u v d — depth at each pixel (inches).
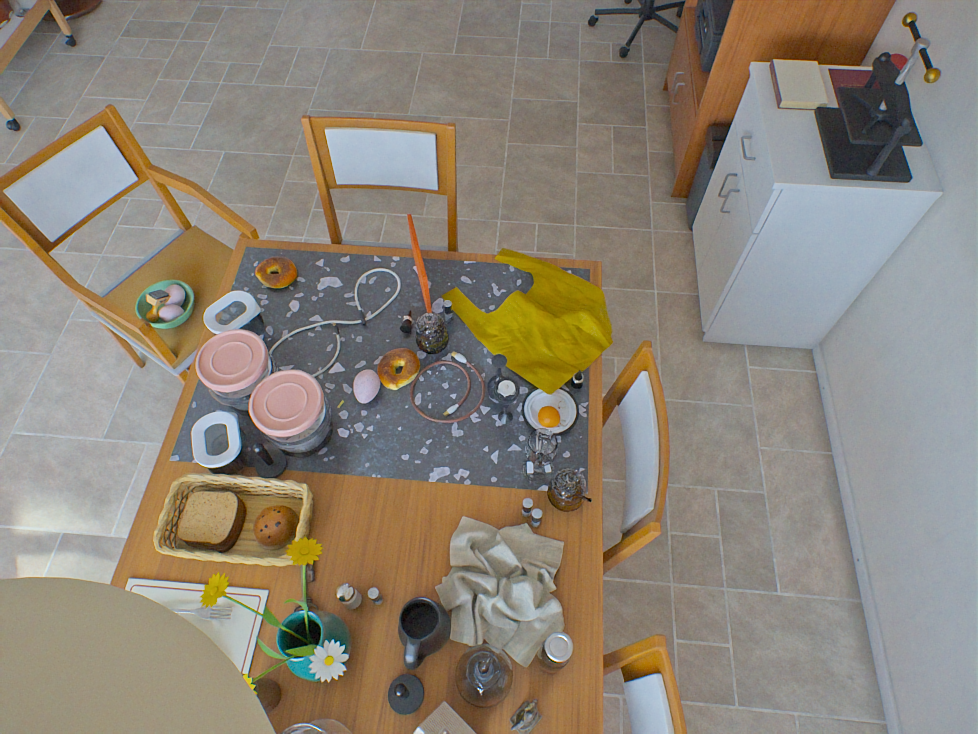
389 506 53.34
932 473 67.35
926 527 67.70
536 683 46.61
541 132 120.63
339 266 66.15
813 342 94.67
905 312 74.14
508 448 55.84
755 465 86.92
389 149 74.06
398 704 45.61
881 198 70.44
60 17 129.84
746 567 80.12
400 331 62.06
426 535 52.10
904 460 72.30
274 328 62.32
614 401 63.43
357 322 62.39
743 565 80.25
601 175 114.84
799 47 87.18
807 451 87.94
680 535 82.18
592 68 130.14
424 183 76.77
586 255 105.57
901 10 79.70
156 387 93.53
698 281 99.04
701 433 89.35
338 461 55.32
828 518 83.20
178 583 50.13
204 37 136.10
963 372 63.79
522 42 134.65
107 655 14.73
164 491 54.12
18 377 94.52
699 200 102.33
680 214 110.00
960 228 65.80
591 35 135.73
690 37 107.70
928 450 68.27
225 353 54.06
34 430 90.17
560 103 124.78
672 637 76.08
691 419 90.44
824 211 72.74
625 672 50.43
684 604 77.95
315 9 141.04
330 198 79.18
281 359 60.54
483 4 141.65
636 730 47.71
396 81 128.44
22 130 121.66
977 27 65.56
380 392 58.70
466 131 120.90
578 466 54.96
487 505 53.33
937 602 65.18
